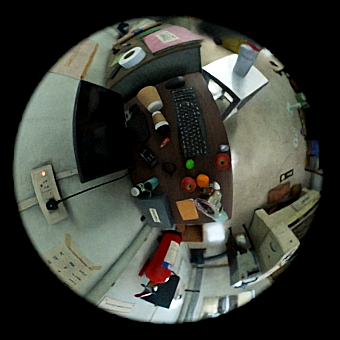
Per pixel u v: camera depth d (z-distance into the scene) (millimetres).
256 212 841
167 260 324
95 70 226
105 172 227
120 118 307
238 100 291
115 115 282
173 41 134
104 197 347
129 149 339
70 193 197
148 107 331
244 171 911
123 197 462
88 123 179
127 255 302
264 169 786
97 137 211
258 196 875
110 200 375
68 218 158
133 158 353
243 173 921
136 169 501
